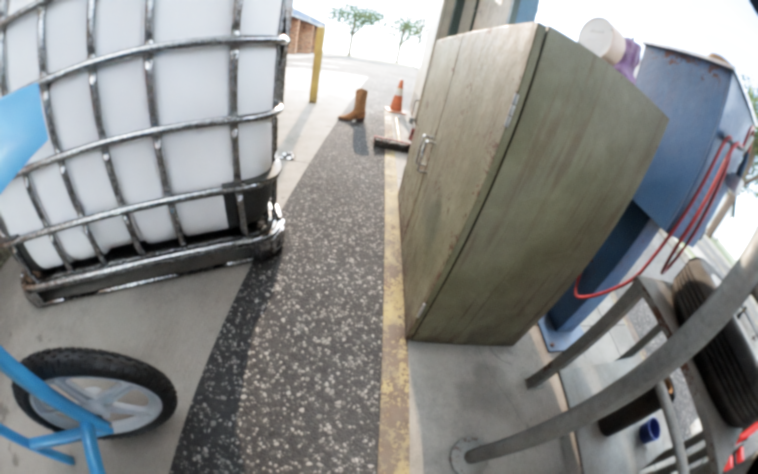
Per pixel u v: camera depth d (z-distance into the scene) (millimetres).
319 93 3732
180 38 408
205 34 435
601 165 386
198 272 827
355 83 5393
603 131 344
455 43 685
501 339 777
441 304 663
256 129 681
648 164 357
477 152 486
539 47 286
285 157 1673
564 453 483
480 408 624
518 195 452
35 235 370
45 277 462
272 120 782
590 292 727
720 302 91
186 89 497
